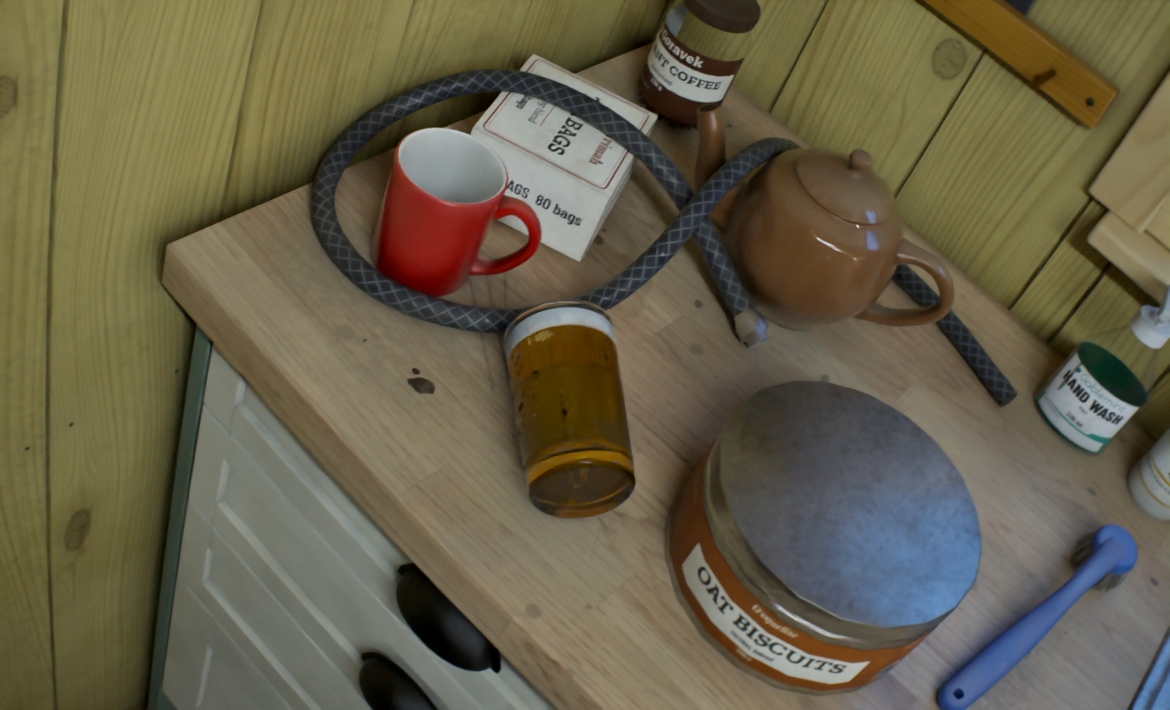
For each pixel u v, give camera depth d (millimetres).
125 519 1114
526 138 942
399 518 769
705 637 750
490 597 733
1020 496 925
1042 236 1051
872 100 1125
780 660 721
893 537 737
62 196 766
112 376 945
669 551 783
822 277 917
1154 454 944
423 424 810
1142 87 941
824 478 756
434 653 884
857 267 914
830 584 697
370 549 898
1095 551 857
